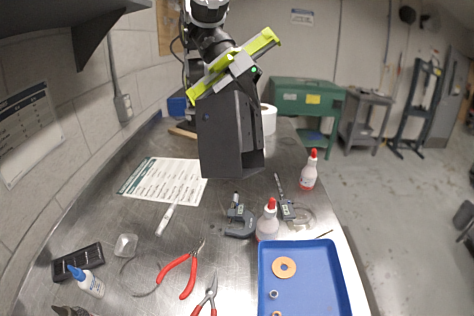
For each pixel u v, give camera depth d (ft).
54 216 1.113
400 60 6.308
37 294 0.621
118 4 0.978
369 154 7.852
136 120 2.651
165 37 3.266
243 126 0.892
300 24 6.244
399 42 5.952
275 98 6.149
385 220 4.603
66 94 1.255
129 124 2.460
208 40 0.868
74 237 1.167
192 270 1.062
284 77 7.009
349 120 8.432
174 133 2.770
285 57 7.063
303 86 5.873
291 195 1.696
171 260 1.144
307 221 1.432
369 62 6.771
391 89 7.311
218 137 0.923
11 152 0.703
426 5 4.012
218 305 0.897
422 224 4.145
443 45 5.279
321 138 7.610
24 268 0.641
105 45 1.680
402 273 3.053
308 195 1.687
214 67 0.915
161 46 3.157
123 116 2.147
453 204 4.452
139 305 0.836
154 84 3.162
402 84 7.071
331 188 6.020
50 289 0.712
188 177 1.923
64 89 1.219
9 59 0.549
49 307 0.591
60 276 0.800
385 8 5.200
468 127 11.505
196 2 0.692
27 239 0.763
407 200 5.153
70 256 0.968
